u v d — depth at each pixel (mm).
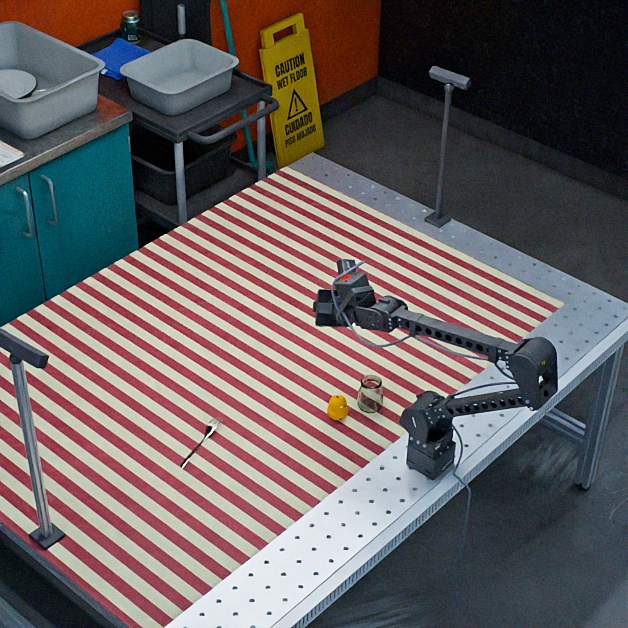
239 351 3369
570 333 3455
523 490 3964
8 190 3694
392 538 2861
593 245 5028
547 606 3601
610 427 4195
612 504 3919
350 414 3180
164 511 2912
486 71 5476
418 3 5556
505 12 5257
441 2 5465
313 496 2956
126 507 2920
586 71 5119
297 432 3126
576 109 5243
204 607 2695
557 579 3680
